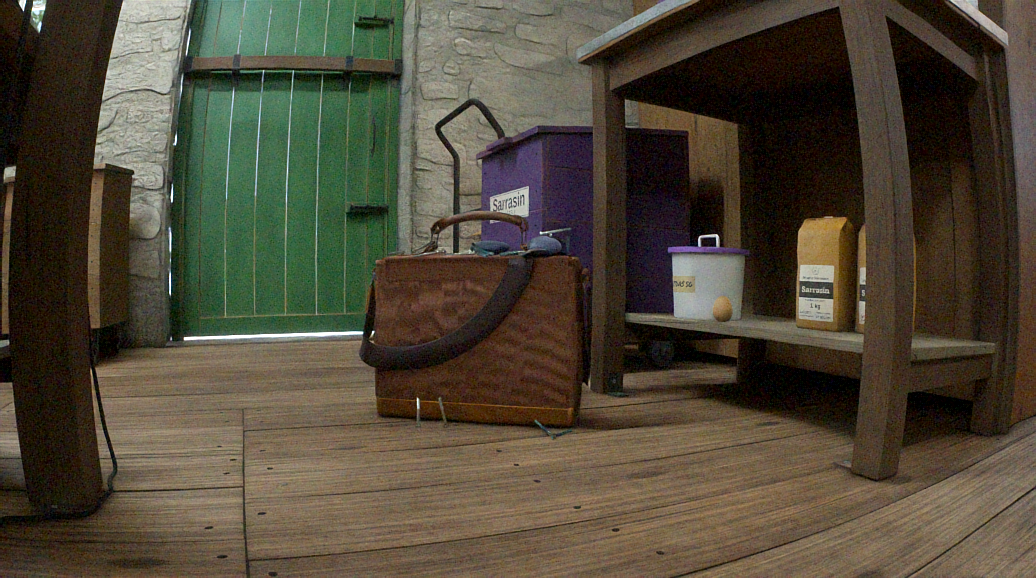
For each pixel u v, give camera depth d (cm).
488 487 82.7
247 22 269.9
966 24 80.2
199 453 94.0
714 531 66.0
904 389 77.6
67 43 56.5
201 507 70.8
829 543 59.5
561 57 300.9
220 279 284.2
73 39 56.7
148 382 160.4
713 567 57.7
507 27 288.6
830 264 104.9
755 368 168.0
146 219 240.5
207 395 143.6
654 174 182.1
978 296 108.1
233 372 181.5
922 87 104.1
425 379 120.9
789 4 85.7
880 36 70.3
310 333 314.8
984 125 89.1
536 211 172.6
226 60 260.2
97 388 81.5
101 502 66.5
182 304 274.7
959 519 59.3
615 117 143.6
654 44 123.7
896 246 73.6
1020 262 91.1
